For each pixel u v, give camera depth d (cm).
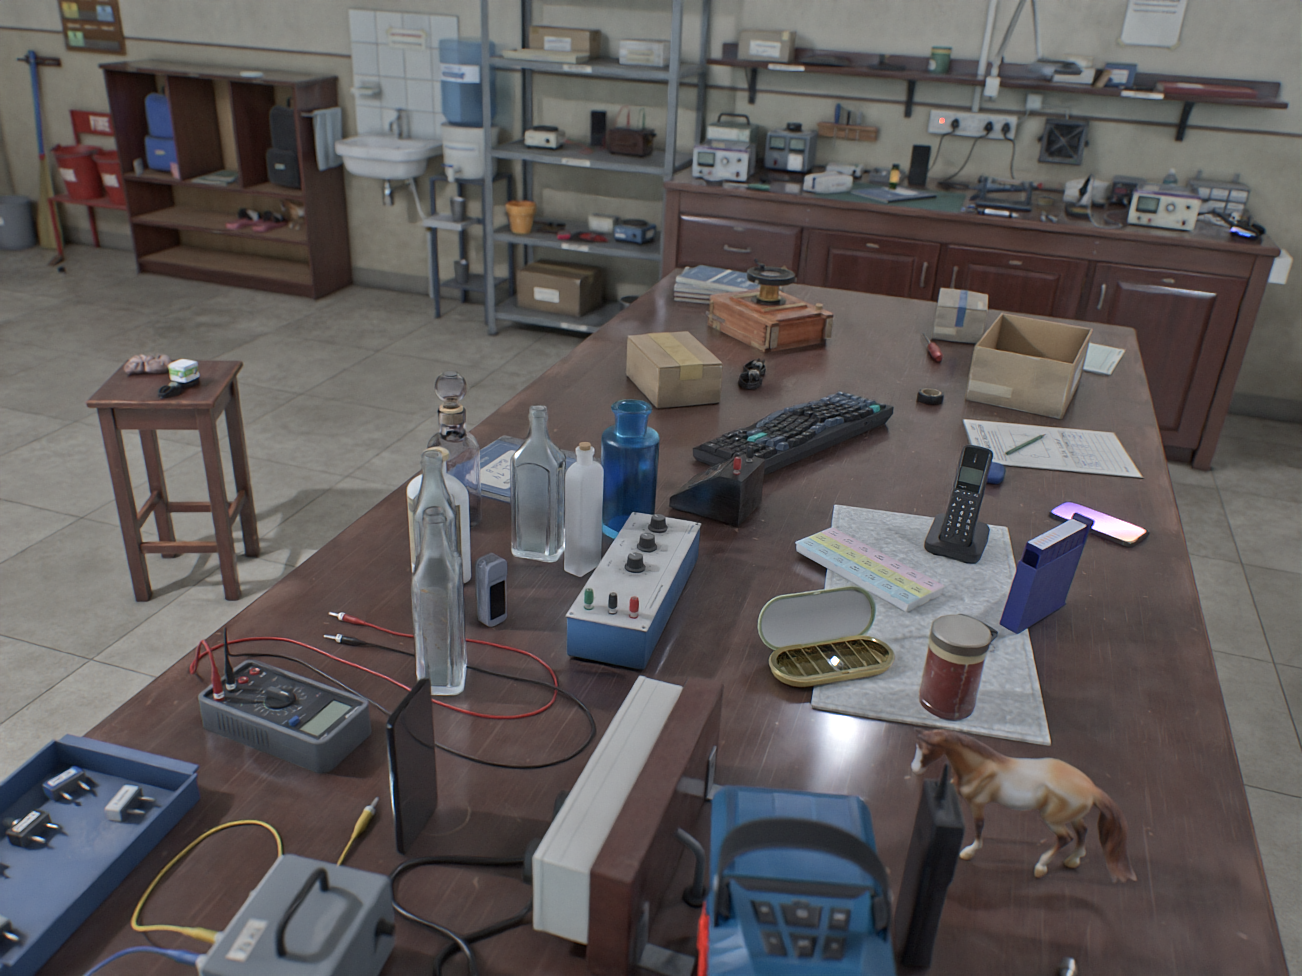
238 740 121.8
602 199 530.2
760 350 251.9
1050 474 197.1
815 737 127.2
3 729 255.0
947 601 155.1
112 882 101.9
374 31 530.6
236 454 314.5
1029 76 446.6
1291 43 415.6
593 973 96.5
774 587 157.2
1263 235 398.3
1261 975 99.6
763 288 257.6
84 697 266.9
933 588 154.2
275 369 474.3
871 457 200.3
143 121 577.7
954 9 447.2
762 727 128.5
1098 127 448.5
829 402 214.7
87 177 596.3
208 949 96.9
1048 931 103.0
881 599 154.8
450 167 506.3
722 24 478.5
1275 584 344.0
